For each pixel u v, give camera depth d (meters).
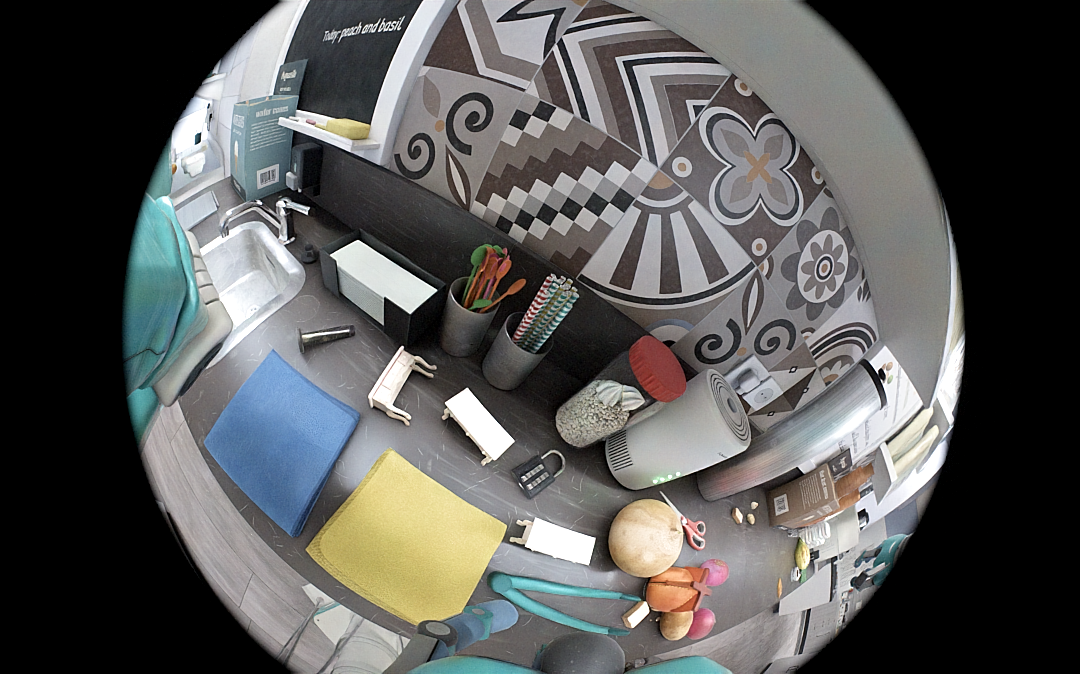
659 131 0.228
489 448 0.270
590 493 0.350
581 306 0.404
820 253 0.214
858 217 0.120
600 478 0.378
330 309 0.318
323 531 0.139
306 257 0.327
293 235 0.328
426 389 0.338
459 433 0.321
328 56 0.161
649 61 0.166
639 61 0.171
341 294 0.343
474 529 0.231
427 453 0.280
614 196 0.302
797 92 0.071
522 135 0.281
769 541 0.427
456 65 0.218
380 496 0.208
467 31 0.173
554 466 0.357
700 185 0.251
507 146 0.296
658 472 0.321
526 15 0.148
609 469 0.399
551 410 0.428
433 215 0.377
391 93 0.236
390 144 0.315
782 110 0.119
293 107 0.224
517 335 0.330
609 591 0.219
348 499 0.184
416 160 0.336
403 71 0.208
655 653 0.142
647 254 0.336
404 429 0.284
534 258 0.377
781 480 0.547
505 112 0.262
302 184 0.333
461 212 0.363
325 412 0.222
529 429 0.382
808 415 0.290
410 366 0.338
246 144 0.162
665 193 0.276
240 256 0.274
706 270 0.317
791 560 0.386
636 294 0.380
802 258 0.235
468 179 0.341
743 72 0.114
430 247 0.420
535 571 0.230
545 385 0.459
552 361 0.499
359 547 0.153
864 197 0.085
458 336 0.362
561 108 0.244
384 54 0.189
